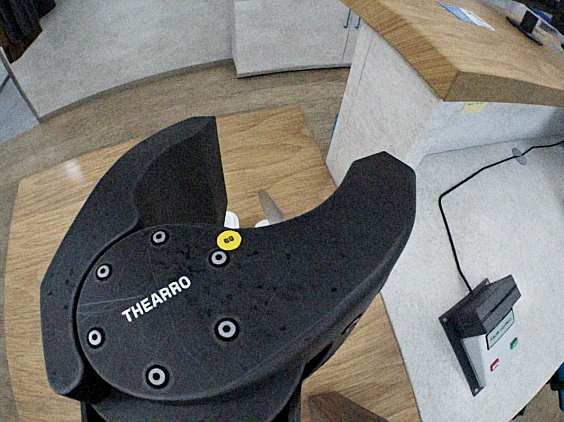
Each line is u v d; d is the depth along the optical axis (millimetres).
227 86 1747
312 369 96
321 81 1818
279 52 1623
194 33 1558
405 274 436
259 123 579
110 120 1584
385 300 415
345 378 355
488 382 313
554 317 383
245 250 61
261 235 64
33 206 457
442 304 411
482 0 371
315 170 527
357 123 379
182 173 106
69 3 976
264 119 586
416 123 255
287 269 58
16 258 396
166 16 1373
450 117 462
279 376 50
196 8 1397
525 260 452
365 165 93
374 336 387
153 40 1492
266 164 528
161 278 55
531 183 561
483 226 488
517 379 328
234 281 56
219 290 54
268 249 62
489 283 424
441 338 382
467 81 178
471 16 255
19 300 357
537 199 536
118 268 56
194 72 1828
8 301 350
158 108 1634
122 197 72
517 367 341
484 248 464
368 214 71
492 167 571
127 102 1669
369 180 85
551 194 551
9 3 524
